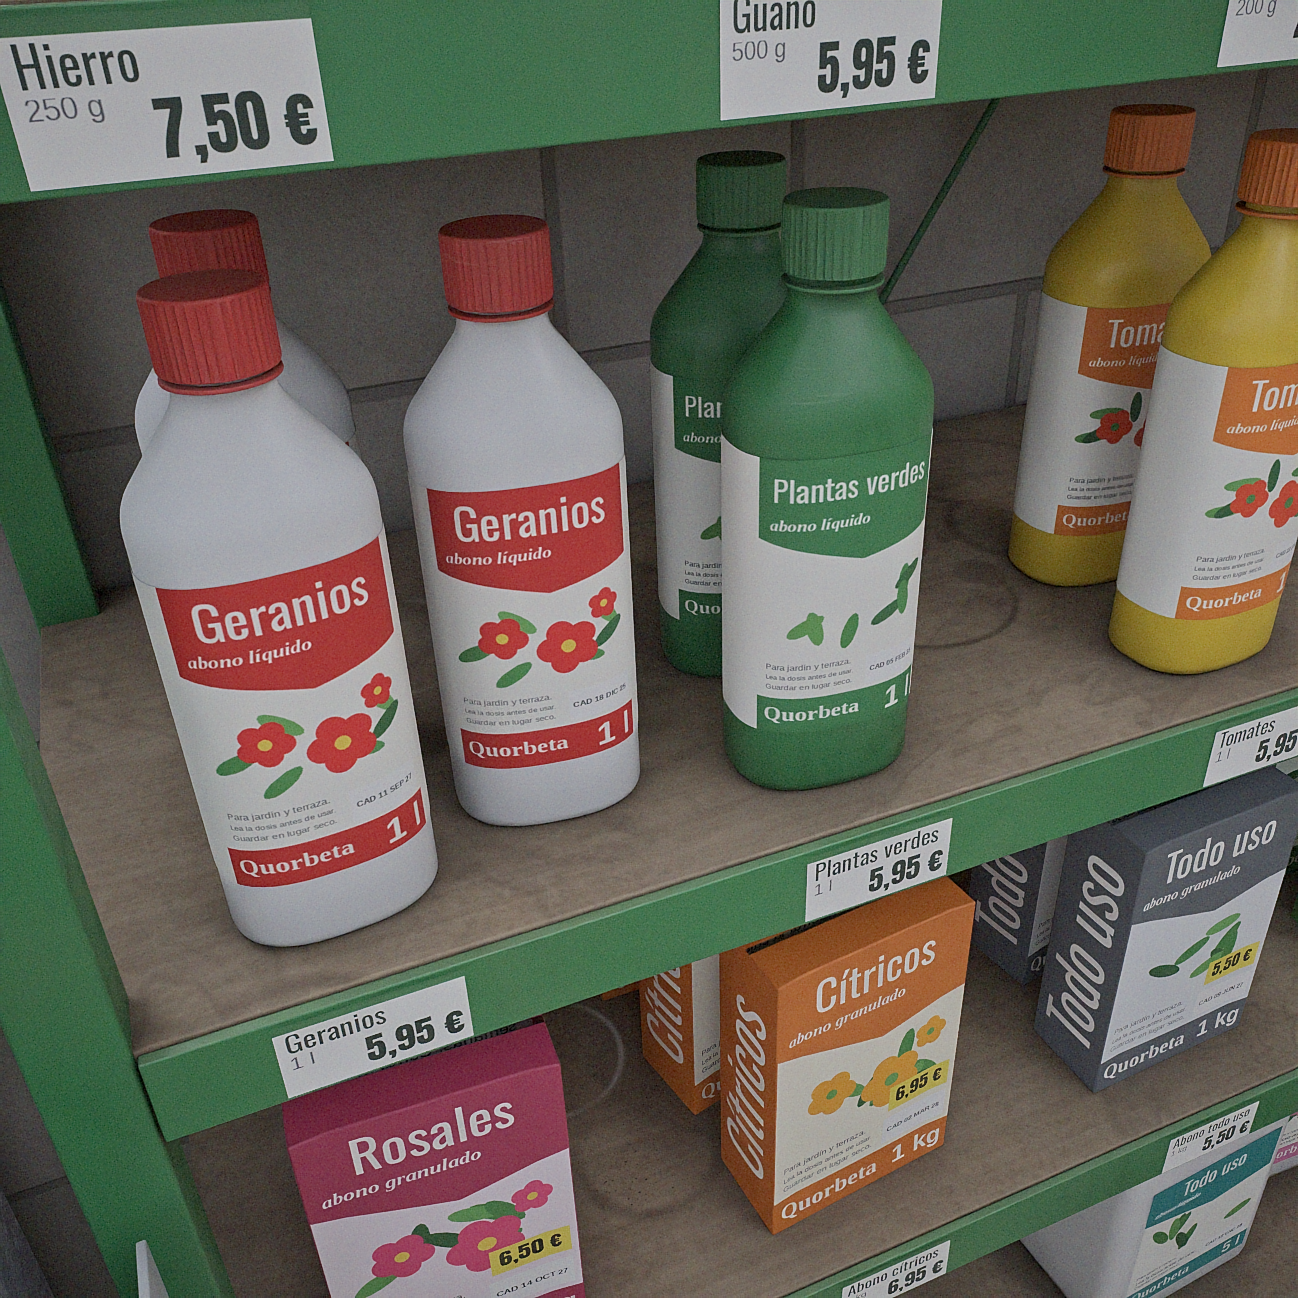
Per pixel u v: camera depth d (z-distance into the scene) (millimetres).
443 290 776
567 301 811
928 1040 733
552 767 537
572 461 469
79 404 724
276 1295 727
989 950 931
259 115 320
